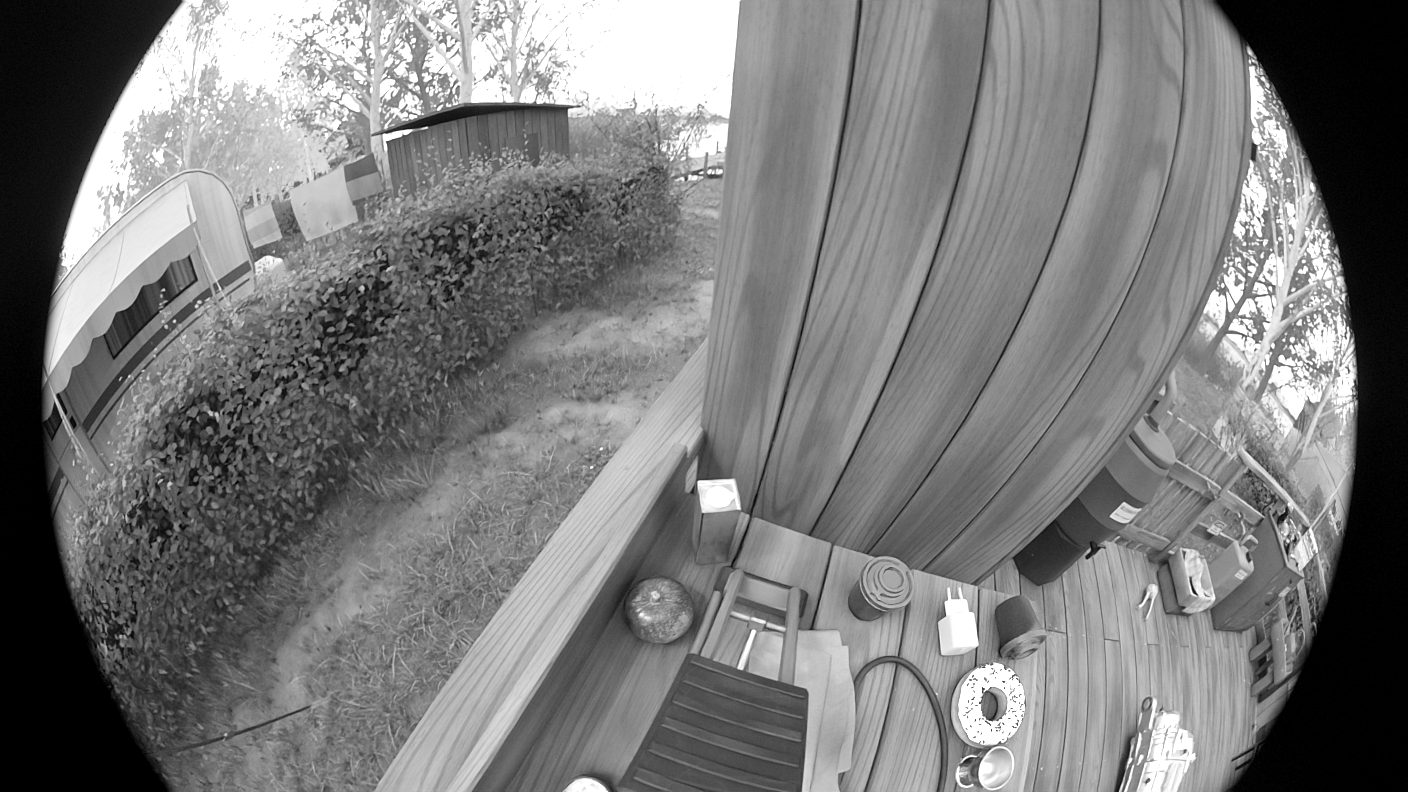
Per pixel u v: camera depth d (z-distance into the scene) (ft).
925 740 0.895
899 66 0.684
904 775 0.808
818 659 1.115
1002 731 0.782
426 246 6.247
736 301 1.343
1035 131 0.615
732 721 0.588
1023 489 1.274
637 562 1.338
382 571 4.978
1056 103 0.530
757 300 1.309
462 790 0.544
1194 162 0.317
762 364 1.463
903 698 1.029
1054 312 0.874
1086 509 3.095
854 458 1.557
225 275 5.761
